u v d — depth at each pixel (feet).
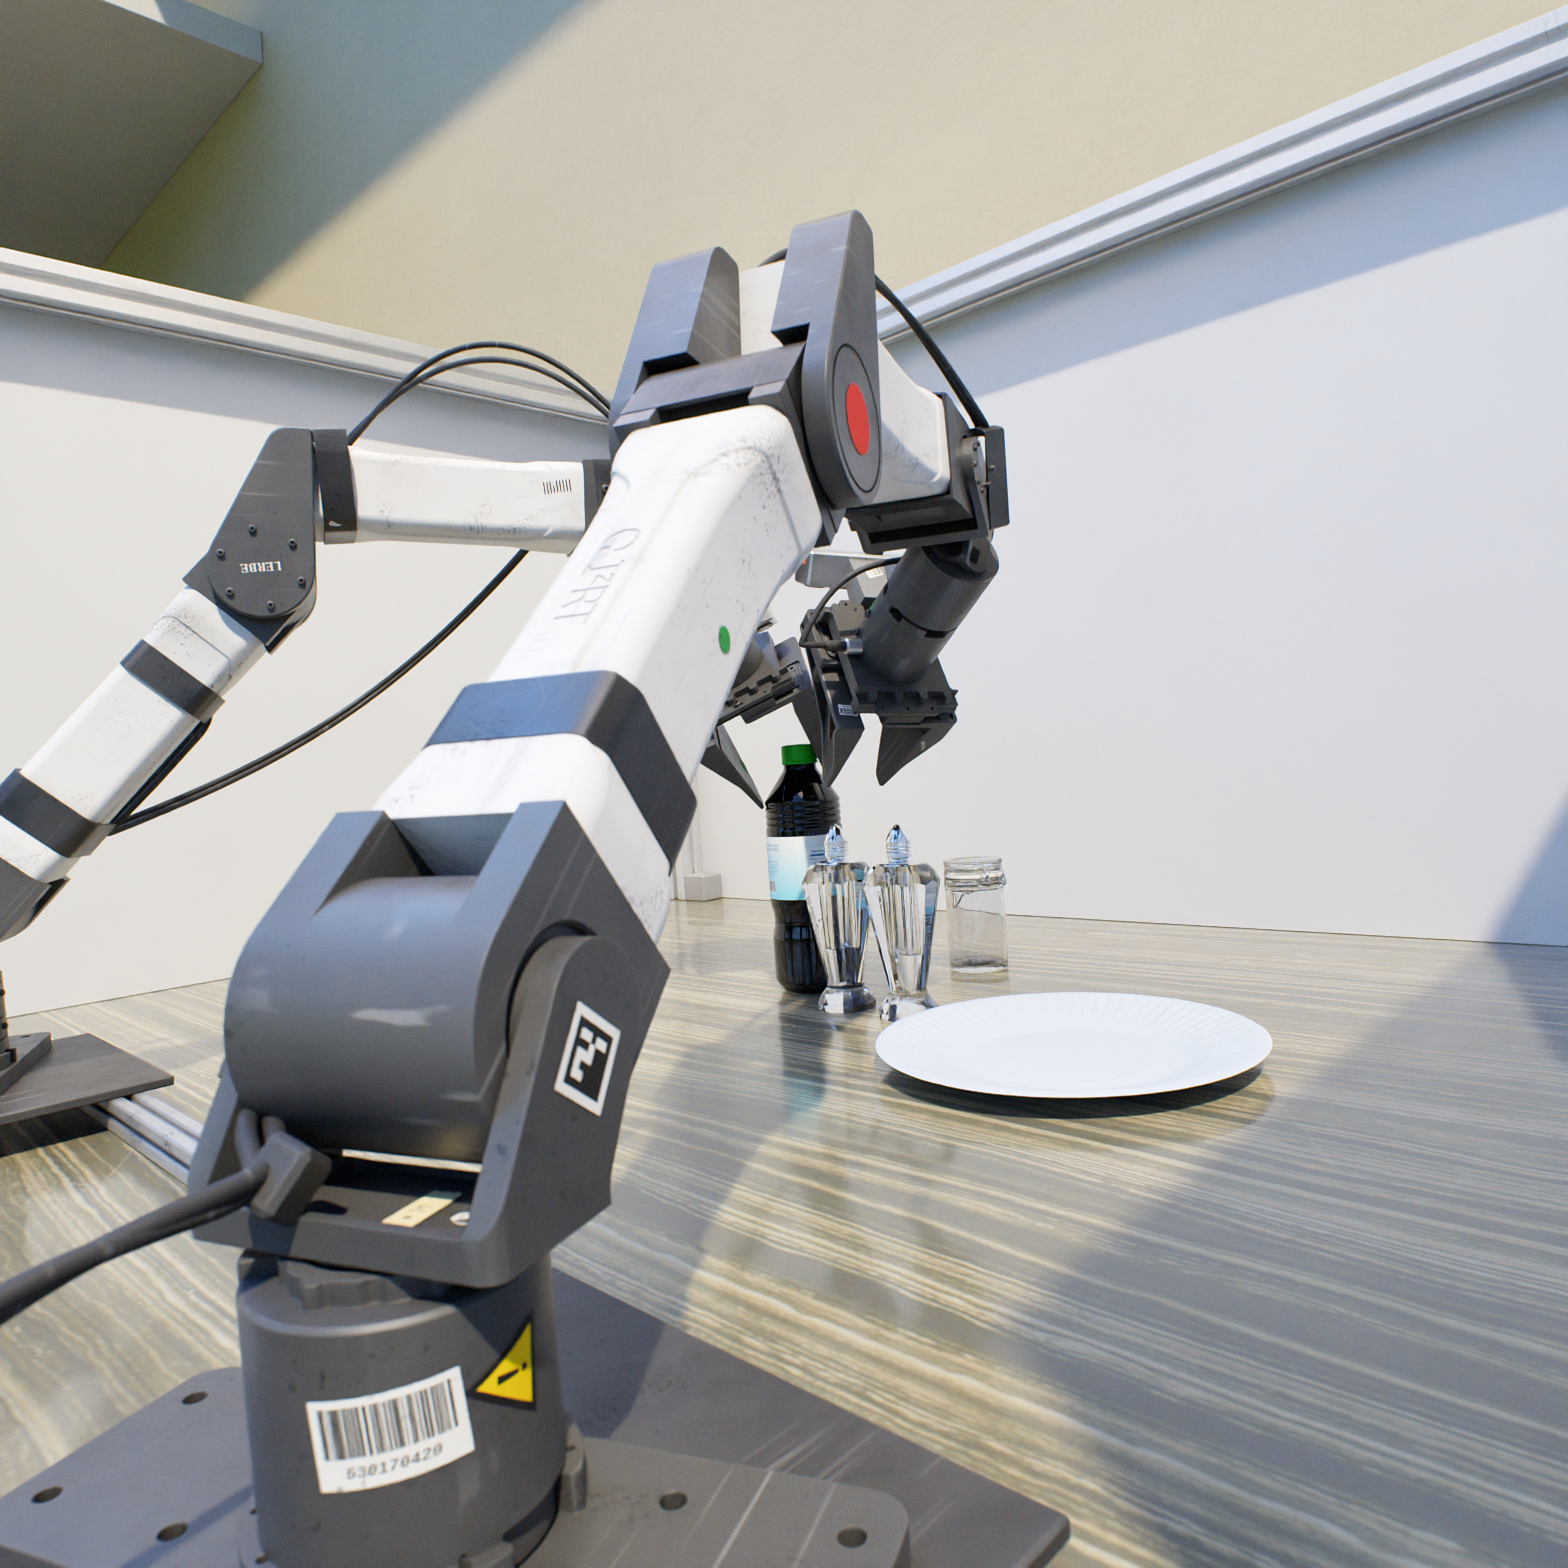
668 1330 1.041
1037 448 3.781
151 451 3.605
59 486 3.407
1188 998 2.547
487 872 0.739
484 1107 0.671
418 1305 0.664
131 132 9.040
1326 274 3.094
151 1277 1.416
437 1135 0.700
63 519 3.412
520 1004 0.708
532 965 0.724
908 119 4.284
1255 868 3.342
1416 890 3.030
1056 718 3.793
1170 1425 0.975
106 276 3.405
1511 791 2.856
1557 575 2.755
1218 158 3.157
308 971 0.730
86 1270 0.589
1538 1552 0.786
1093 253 3.537
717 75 4.986
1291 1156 1.569
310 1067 0.717
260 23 8.323
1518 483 2.802
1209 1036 2.119
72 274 3.336
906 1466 0.816
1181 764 3.488
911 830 4.266
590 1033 0.736
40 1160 1.916
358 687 4.096
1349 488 3.089
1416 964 2.719
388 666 4.186
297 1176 0.682
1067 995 2.466
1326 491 3.133
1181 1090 1.897
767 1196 1.563
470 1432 0.663
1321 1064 1.982
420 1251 0.653
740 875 4.964
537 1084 0.679
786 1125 1.862
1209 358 3.345
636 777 0.893
